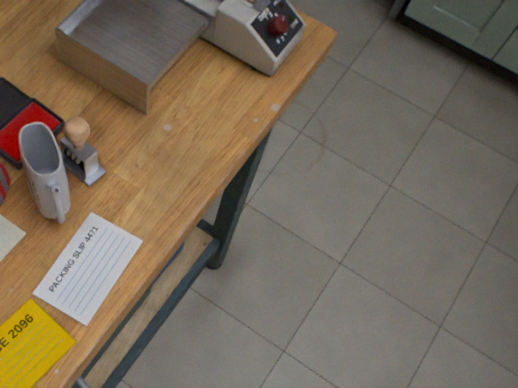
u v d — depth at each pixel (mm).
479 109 1987
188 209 808
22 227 787
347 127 1937
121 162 832
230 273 1725
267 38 855
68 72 887
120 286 762
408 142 1925
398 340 1669
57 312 745
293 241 1773
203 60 906
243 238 1770
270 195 1829
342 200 1833
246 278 1721
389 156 1901
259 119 869
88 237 783
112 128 852
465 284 1743
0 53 895
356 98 1983
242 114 871
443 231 1807
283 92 890
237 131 860
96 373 1413
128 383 1592
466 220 1825
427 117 1966
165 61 838
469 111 1983
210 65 903
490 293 1736
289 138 1912
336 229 1794
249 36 852
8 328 732
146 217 801
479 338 1682
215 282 1713
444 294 1728
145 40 851
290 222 1796
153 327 1457
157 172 828
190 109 871
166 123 860
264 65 877
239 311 1682
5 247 775
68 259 770
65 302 748
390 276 1743
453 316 1704
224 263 1736
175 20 867
